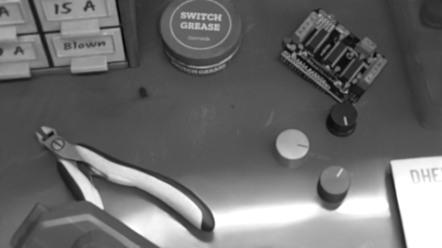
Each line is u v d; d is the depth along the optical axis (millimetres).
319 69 611
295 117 606
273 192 578
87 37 582
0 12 547
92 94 614
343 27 630
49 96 613
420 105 612
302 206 573
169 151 592
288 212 571
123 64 619
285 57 611
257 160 589
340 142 597
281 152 575
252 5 653
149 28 642
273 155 591
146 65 626
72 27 563
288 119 605
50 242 350
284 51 610
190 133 599
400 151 594
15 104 609
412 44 637
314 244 560
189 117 605
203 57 600
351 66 608
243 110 609
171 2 623
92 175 575
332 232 564
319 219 569
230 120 605
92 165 572
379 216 570
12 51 587
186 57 601
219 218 569
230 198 576
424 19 639
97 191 577
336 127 592
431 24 637
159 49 633
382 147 595
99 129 600
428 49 635
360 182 582
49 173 583
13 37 559
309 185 581
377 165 588
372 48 616
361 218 569
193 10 620
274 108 610
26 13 551
